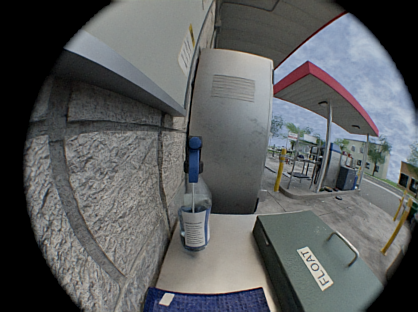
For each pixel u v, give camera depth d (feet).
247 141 1.464
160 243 0.663
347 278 0.177
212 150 1.464
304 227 0.721
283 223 0.794
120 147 0.323
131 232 0.389
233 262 0.635
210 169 1.527
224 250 0.738
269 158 29.557
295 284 0.299
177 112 0.682
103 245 0.195
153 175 0.658
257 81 1.250
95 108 0.169
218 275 0.527
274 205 6.878
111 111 0.247
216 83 1.225
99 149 0.221
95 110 0.171
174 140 0.967
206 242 0.712
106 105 0.213
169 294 0.327
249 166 1.555
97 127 0.212
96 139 0.200
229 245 0.790
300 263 0.417
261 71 1.206
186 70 0.640
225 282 0.479
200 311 0.268
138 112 0.413
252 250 0.744
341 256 0.348
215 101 1.301
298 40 2.084
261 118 1.395
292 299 0.243
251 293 0.389
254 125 1.415
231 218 1.138
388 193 7.145
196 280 0.471
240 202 1.695
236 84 1.253
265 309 0.271
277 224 0.786
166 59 0.341
